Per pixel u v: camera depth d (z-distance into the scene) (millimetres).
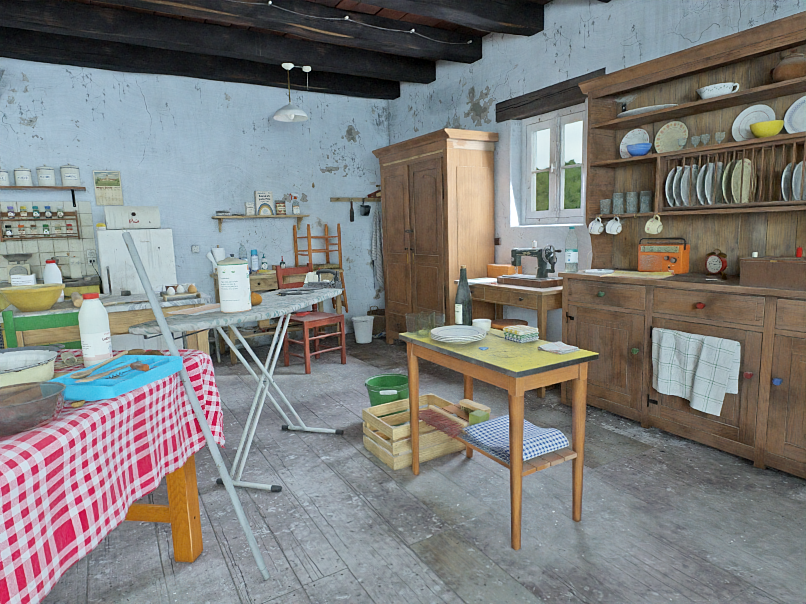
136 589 1749
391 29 3900
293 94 5274
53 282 3001
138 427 1456
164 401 1585
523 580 1733
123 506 1369
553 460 1948
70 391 1378
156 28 3732
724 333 2461
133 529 2108
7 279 4234
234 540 2010
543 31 3791
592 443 2786
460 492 2317
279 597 1690
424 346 2233
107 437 1309
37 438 1126
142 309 2904
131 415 1414
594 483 2359
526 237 4152
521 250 3776
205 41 3905
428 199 4370
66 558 1180
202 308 2321
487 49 4322
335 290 2868
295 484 2438
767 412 2335
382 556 1885
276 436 3016
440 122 5001
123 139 4548
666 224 3100
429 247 4431
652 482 2351
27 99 4176
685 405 2669
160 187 4740
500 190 4359
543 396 3525
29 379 1488
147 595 1718
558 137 3902
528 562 1826
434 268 4397
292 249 5447
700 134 2876
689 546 1885
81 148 4398
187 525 1857
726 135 2760
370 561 1859
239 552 1933
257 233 5241
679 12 2934
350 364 4559
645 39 3123
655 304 2754
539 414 3226
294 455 2754
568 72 3637
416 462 2481
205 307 2350
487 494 2291
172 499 1850
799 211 2509
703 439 2605
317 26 3626
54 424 1192
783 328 2244
